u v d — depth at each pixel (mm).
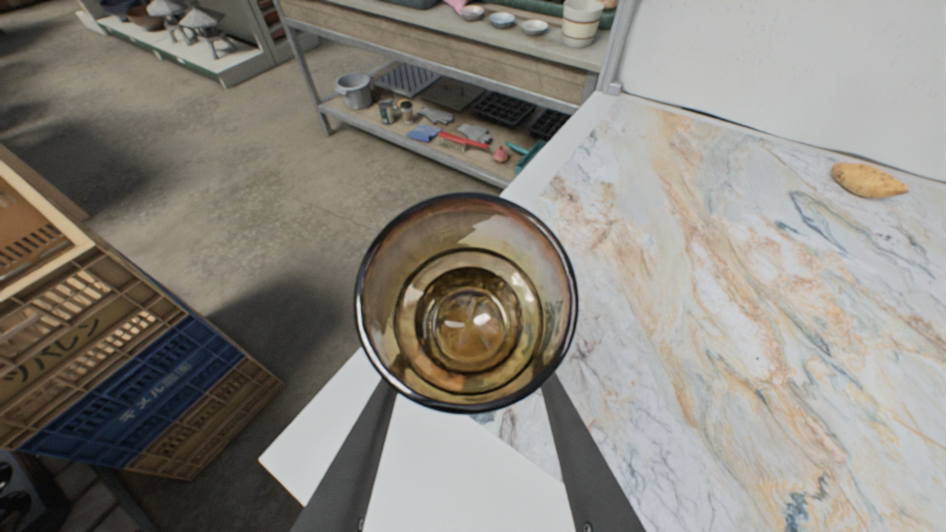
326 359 1360
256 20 2583
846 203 671
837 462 417
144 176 2028
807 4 654
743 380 476
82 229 753
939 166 695
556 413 134
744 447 428
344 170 2035
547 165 754
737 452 425
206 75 2679
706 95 844
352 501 102
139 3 3052
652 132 816
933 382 471
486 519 391
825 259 594
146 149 2182
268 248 1695
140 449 931
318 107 2081
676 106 2387
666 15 776
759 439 433
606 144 791
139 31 2967
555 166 751
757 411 452
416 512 396
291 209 1851
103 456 849
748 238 623
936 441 429
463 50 1306
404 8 1344
